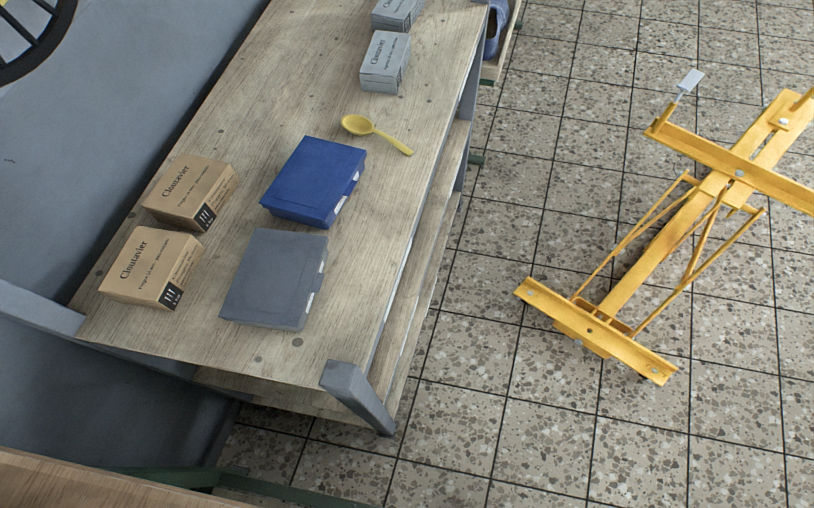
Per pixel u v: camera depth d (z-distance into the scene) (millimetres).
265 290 625
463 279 1617
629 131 1924
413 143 798
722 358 1498
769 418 1416
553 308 1465
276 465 1346
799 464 1359
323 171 715
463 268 1636
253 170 769
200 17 841
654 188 1796
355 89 853
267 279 633
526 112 1967
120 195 764
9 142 573
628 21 2233
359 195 749
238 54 892
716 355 1503
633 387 1455
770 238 1700
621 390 1450
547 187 1794
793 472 1349
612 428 1400
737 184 1232
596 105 1988
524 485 1328
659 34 2194
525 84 2040
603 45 2156
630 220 1730
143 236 655
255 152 786
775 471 1350
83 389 793
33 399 700
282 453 1361
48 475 527
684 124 1944
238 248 704
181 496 518
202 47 866
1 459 534
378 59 826
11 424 674
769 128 1320
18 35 490
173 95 824
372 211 735
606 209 1751
